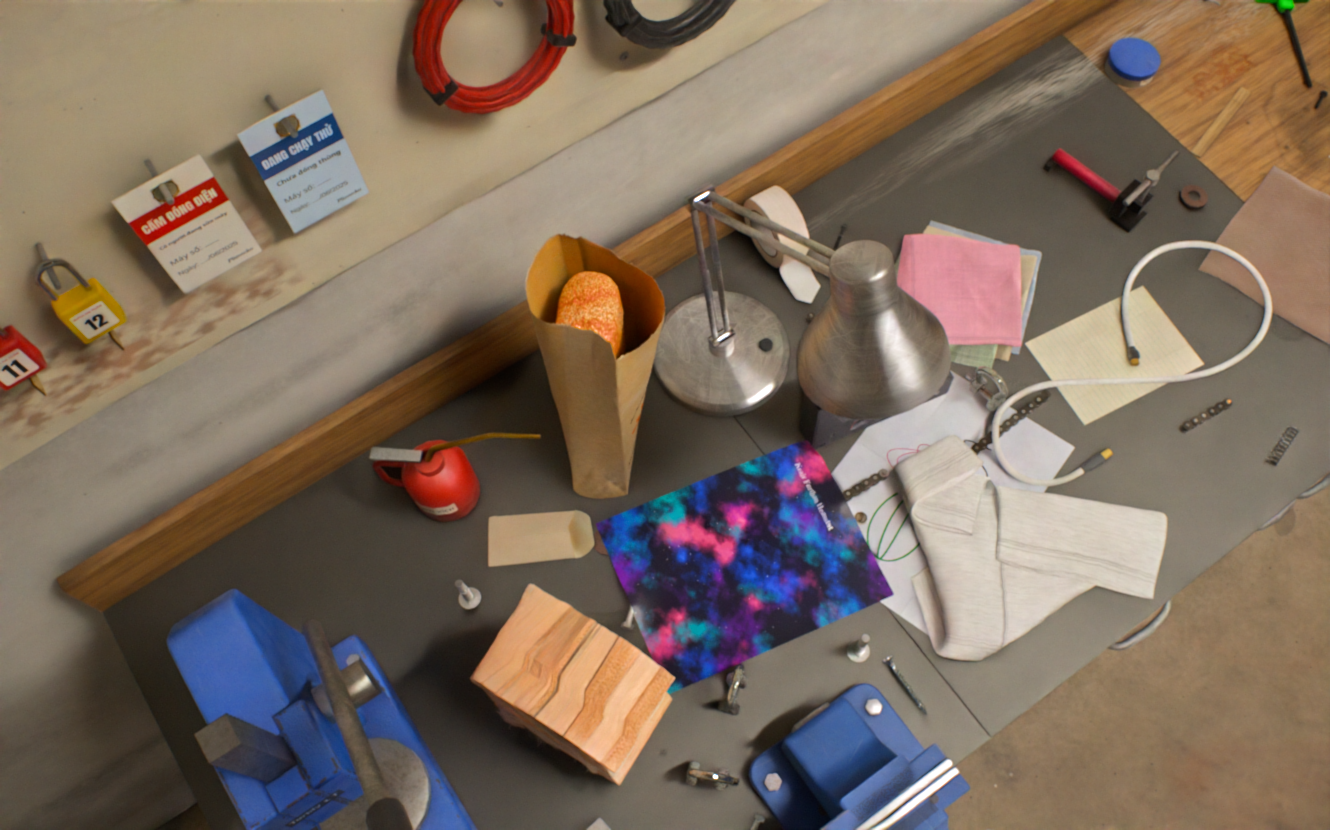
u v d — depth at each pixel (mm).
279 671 897
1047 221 1431
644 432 1319
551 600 1027
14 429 926
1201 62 1535
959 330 1351
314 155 851
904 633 1219
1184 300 1382
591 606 1235
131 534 1180
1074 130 1489
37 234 787
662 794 1154
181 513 1189
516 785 1159
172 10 714
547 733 1066
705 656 1209
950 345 1353
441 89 867
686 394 1319
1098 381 1329
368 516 1281
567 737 972
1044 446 1304
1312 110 1501
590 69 1014
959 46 1433
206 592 1247
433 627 1228
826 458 1303
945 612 1197
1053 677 1198
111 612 1238
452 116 954
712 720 1184
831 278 897
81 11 675
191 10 723
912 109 1463
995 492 1273
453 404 1337
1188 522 1266
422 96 915
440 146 975
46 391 916
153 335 943
